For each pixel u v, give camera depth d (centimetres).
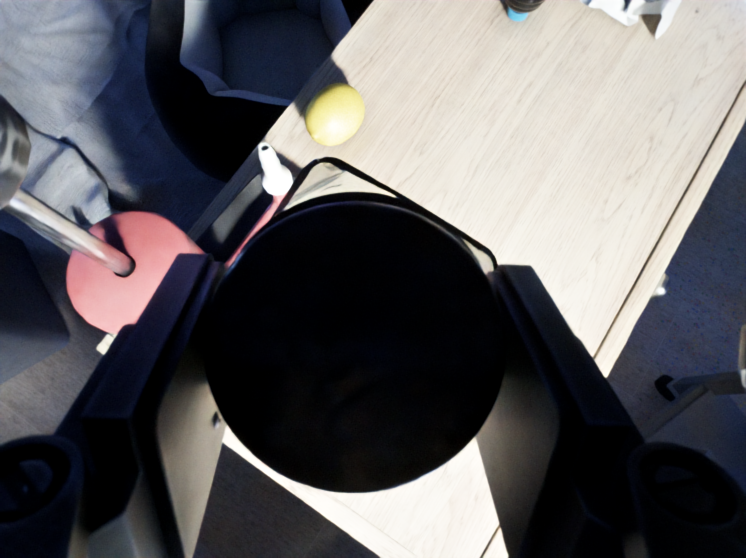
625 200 53.0
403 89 56.0
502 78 56.4
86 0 106.6
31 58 106.0
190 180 98.8
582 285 50.8
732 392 105.4
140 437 5.7
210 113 82.5
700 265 141.0
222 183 99.0
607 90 56.2
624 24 58.2
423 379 7.1
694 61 57.1
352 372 7.1
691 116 55.5
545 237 52.0
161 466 5.9
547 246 51.8
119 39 106.7
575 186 53.4
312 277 6.8
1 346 114.8
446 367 7.1
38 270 139.9
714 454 108.1
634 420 131.1
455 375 7.1
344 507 45.8
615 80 56.5
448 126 55.0
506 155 54.2
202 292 7.7
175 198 98.0
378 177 53.5
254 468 127.9
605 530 5.5
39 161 98.8
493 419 8.4
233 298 6.9
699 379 115.7
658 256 51.8
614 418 5.8
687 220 52.7
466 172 53.7
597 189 53.3
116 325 31.6
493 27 58.0
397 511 45.8
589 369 6.5
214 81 84.5
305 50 102.0
